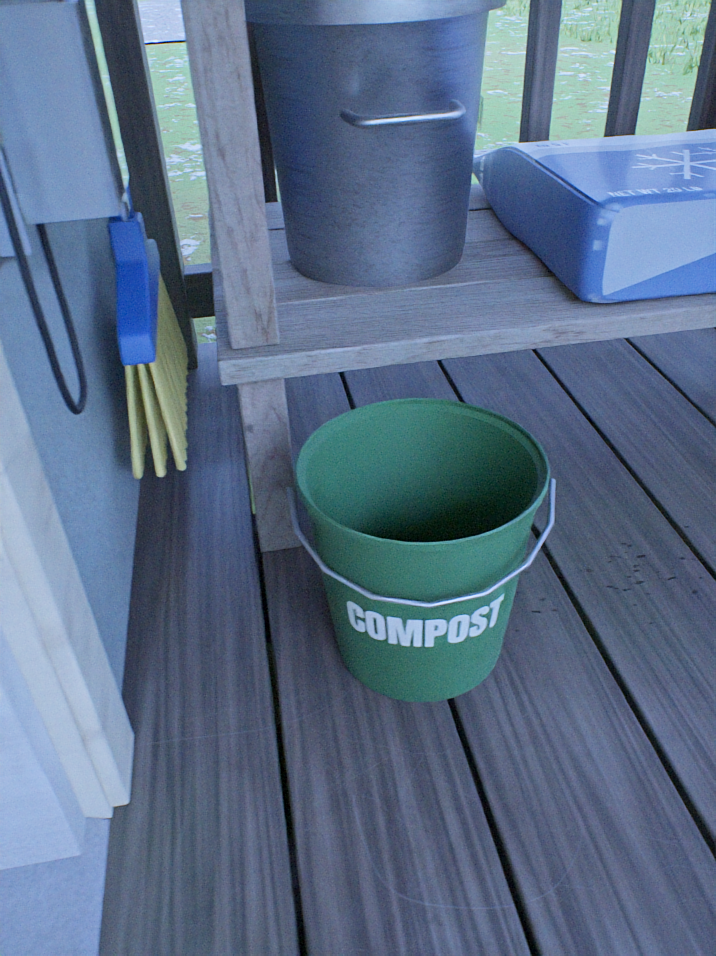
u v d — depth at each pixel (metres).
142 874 0.562
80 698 0.529
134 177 1.016
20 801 0.520
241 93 0.580
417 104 0.699
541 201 0.796
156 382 0.789
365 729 0.654
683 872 0.548
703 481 0.911
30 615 0.471
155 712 0.677
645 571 0.794
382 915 0.533
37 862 0.563
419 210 0.762
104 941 0.526
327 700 0.680
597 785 0.604
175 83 5.331
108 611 0.709
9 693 0.466
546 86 1.067
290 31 0.677
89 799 0.581
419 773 0.619
